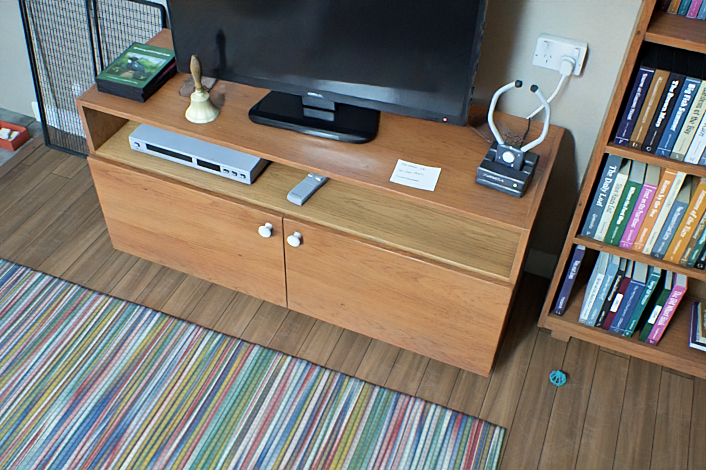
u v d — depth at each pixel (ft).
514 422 5.990
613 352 6.542
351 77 5.446
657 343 6.219
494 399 6.143
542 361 6.444
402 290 5.787
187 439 5.761
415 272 5.587
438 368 6.353
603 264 5.999
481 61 5.939
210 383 6.144
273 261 6.192
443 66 5.162
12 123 8.654
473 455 5.742
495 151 5.258
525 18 5.554
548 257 7.003
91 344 6.395
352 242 5.642
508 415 6.036
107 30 7.171
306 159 5.425
